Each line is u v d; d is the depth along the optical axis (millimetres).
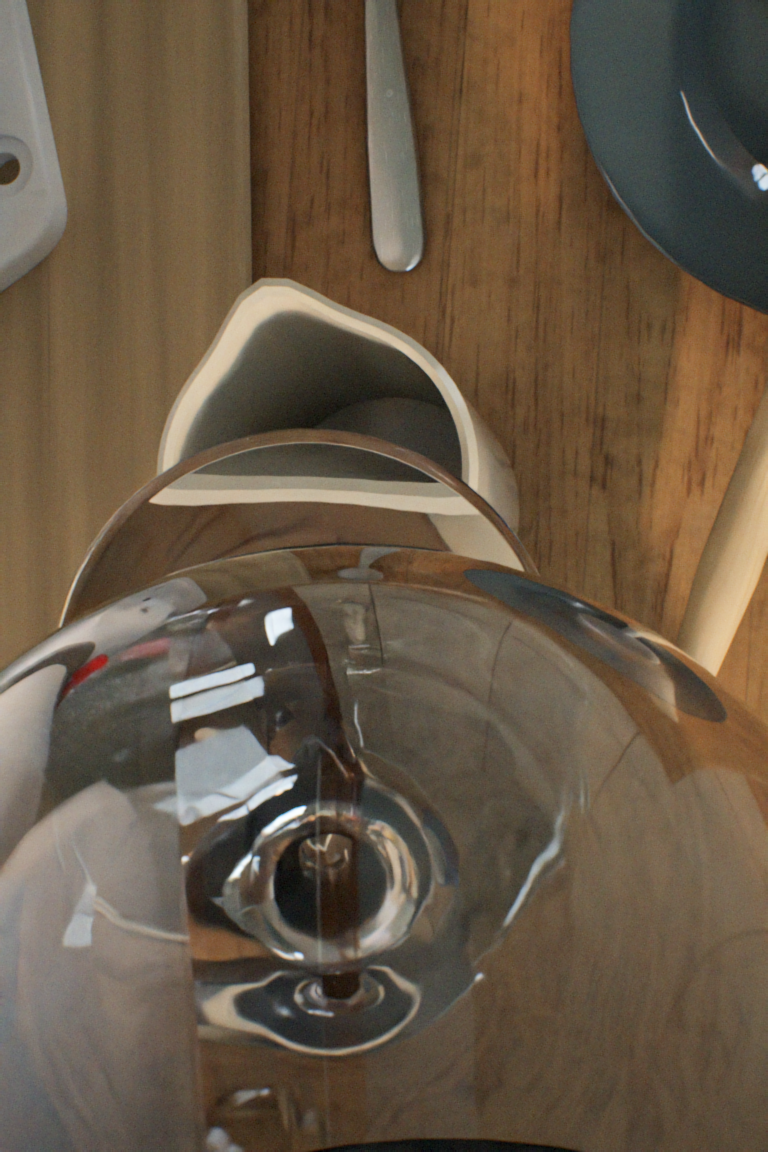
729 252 579
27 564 609
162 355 608
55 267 616
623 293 597
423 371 522
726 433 589
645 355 594
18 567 610
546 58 607
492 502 535
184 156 612
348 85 617
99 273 614
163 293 610
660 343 594
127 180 615
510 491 573
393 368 556
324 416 601
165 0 618
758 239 579
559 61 606
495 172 607
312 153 617
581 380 597
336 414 603
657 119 587
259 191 618
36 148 610
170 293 609
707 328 592
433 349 605
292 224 616
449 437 597
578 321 599
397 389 589
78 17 622
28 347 615
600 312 598
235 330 520
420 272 608
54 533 609
